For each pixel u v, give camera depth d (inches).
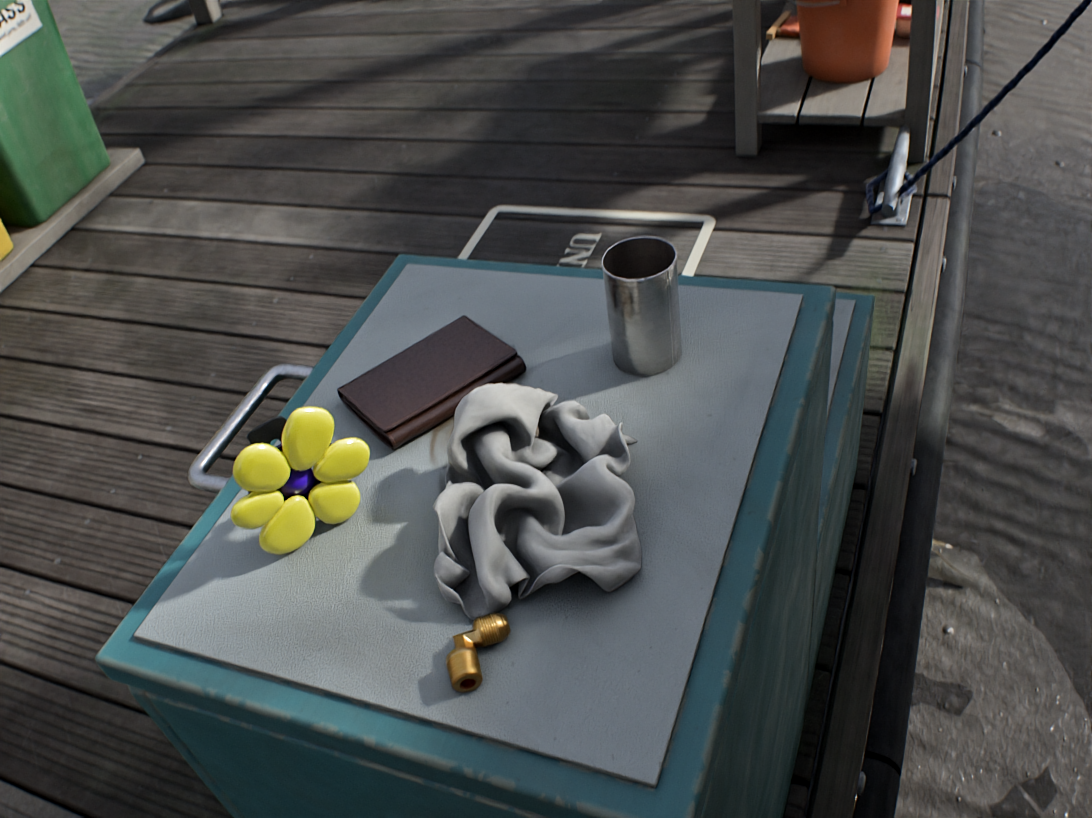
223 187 91.08
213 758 24.45
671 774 18.05
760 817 30.17
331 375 28.28
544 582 20.61
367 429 26.29
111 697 51.62
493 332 28.30
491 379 26.05
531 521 21.57
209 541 24.38
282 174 90.72
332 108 99.19
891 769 44.12
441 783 19.71
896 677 47.00
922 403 59.06
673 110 85.39
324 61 108.27
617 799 17.90
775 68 79.86
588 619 20.60
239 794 25.87
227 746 23.31
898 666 47.39
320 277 76.98
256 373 69.54
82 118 91.18
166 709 23.09
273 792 24.55
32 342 78.14
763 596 22.16
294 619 22.10
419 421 25.36
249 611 22.52
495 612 20.98
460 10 111.71
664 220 73.62
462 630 21.01
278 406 66.38
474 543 21.13
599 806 17.87
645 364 25.42
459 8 112.06
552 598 21.16
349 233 80.93
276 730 21.18
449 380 26.04
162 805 46.40
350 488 23.37
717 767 19.27
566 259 72.31
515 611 21.10
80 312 79.94
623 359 25.65
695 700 19.01
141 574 57.52
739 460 23.00
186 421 67.06
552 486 21.69
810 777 41.71
